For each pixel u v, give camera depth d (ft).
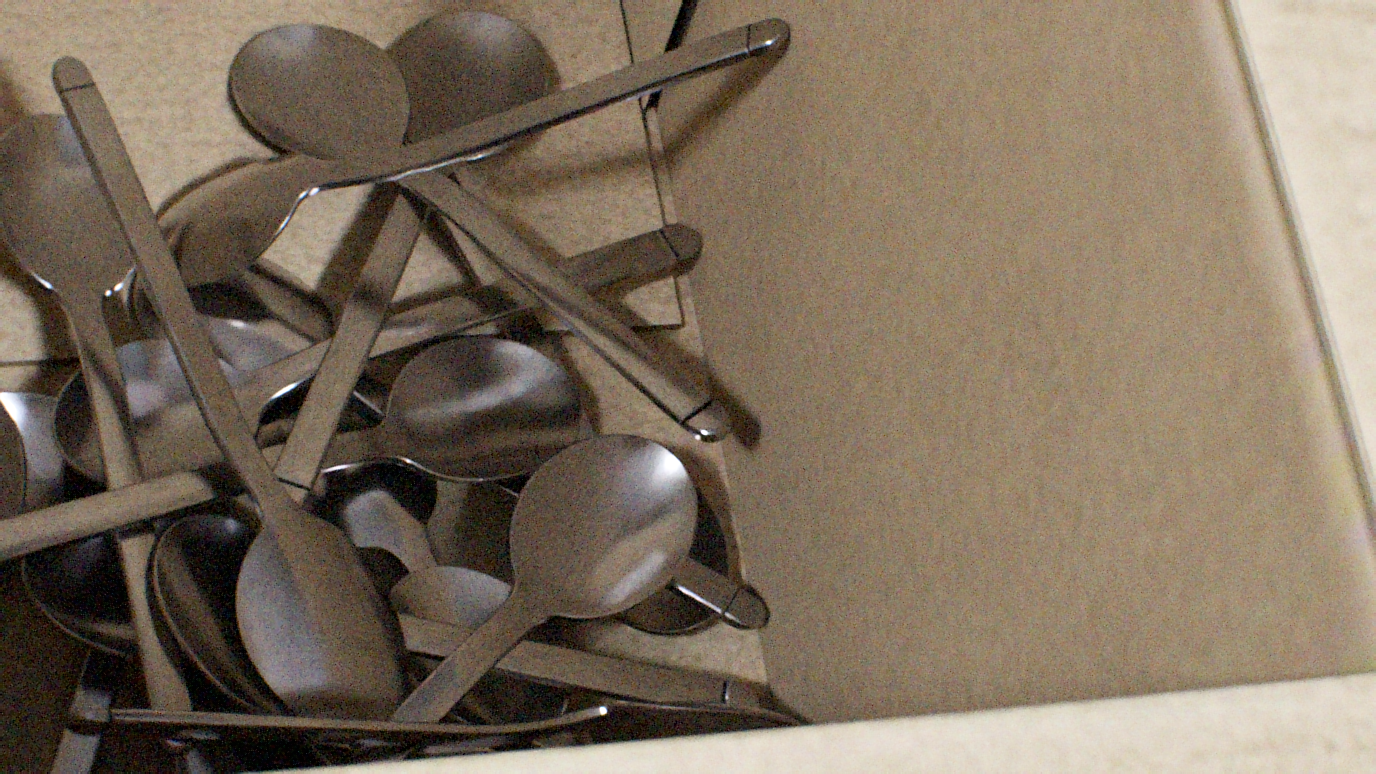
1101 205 1.499
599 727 1.953
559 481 2.011
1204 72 1.380
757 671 2.061
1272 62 1.353
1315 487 1.303
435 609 1.997
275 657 1.876
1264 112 1.344
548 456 2.044
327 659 1.883
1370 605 1.268
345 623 1.896
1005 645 1.653
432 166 2.004
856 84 1.830
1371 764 1.212
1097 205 1.504
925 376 1.746
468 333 2.113
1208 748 1.202
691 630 2.039
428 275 2.125
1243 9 1.363
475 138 1.995
